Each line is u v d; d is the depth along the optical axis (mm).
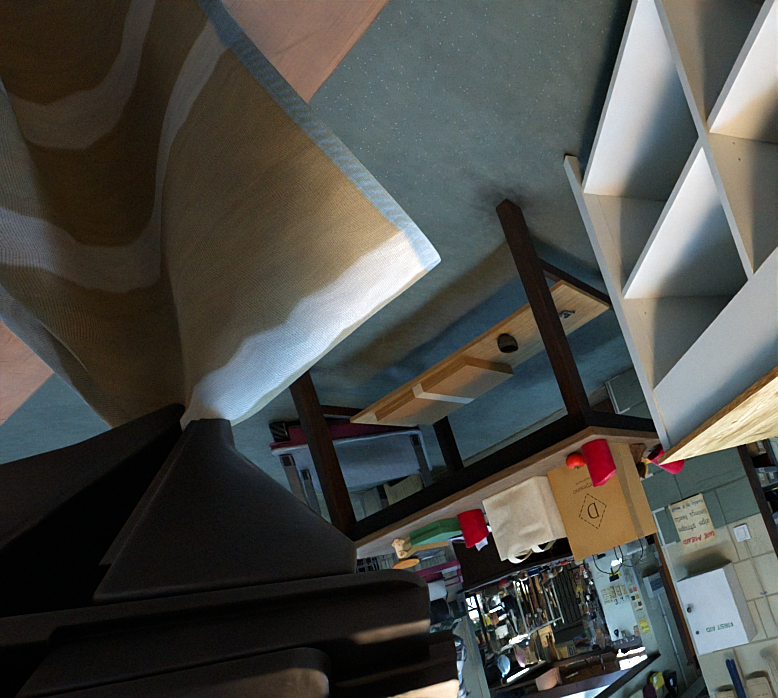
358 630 60
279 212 105
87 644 54
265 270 105
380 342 1937
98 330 107
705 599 2646
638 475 1530
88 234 117
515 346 1790
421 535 1763
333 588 64
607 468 1366
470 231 1535
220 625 58
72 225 114
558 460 1465
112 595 58
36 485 75
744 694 2676
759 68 830
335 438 2328
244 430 2292
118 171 123
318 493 3375
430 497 1692
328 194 107
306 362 114
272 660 53
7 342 317
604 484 1461
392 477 3040
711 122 897
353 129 1170
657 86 1148
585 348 2503
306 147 105
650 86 1143
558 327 1442
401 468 2932
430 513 1608
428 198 1386
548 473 1569
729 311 954
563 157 1392
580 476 1505
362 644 61
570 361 1431
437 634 69
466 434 3148
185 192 106
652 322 1354
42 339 110
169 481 82
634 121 1208
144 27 120
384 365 2098
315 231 107
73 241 109
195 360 104
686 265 1277
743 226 894
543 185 1457
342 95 1102
